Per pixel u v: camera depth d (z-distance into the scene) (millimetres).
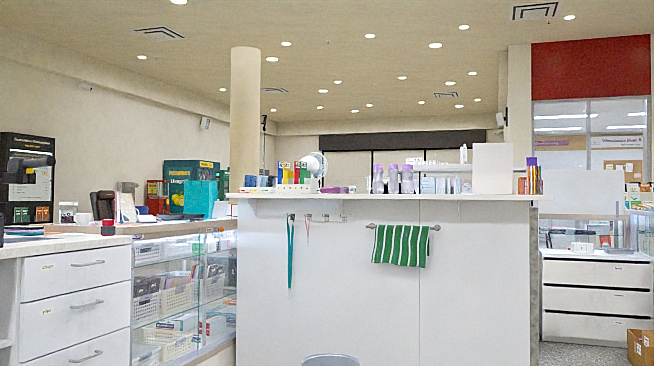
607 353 3606
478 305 2547
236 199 7818
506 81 8284
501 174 2606
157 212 9926
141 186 9972
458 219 2589
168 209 10193
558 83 7498
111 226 2036
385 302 2692
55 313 1711
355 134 15031
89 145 8696
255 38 7500
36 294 1640
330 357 2563
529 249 2501
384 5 6177
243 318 2945
